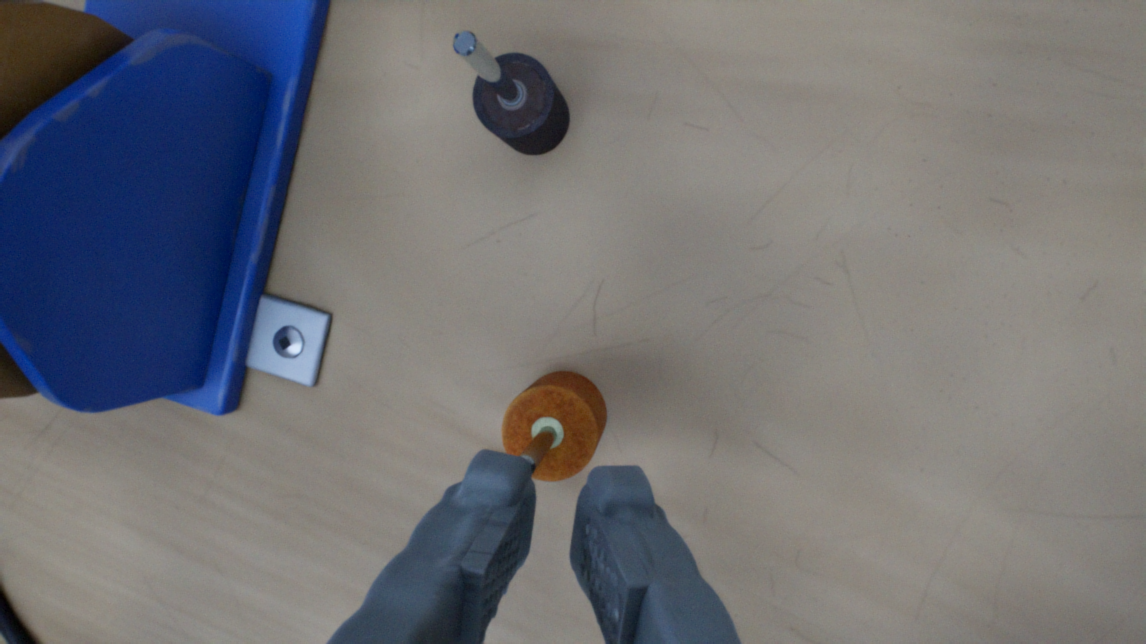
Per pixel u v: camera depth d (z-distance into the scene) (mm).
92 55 186
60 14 174
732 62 233
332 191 258
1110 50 217
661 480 249
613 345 247
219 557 277
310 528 271
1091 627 232
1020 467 231
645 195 241
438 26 247
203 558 278
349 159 256
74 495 285
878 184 230
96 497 283
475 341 255
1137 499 227
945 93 225
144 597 284
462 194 251
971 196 226
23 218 168
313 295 262
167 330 230
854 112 229
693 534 249
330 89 254
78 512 285
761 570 247
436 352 257
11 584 293
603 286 246
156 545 281
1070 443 228
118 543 283
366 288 259
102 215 191
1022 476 231
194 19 247
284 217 261
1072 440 228
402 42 249
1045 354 227
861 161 230
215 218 237
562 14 240
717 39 234
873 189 231
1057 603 233
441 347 257
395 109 251
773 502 244
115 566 285
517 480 167
